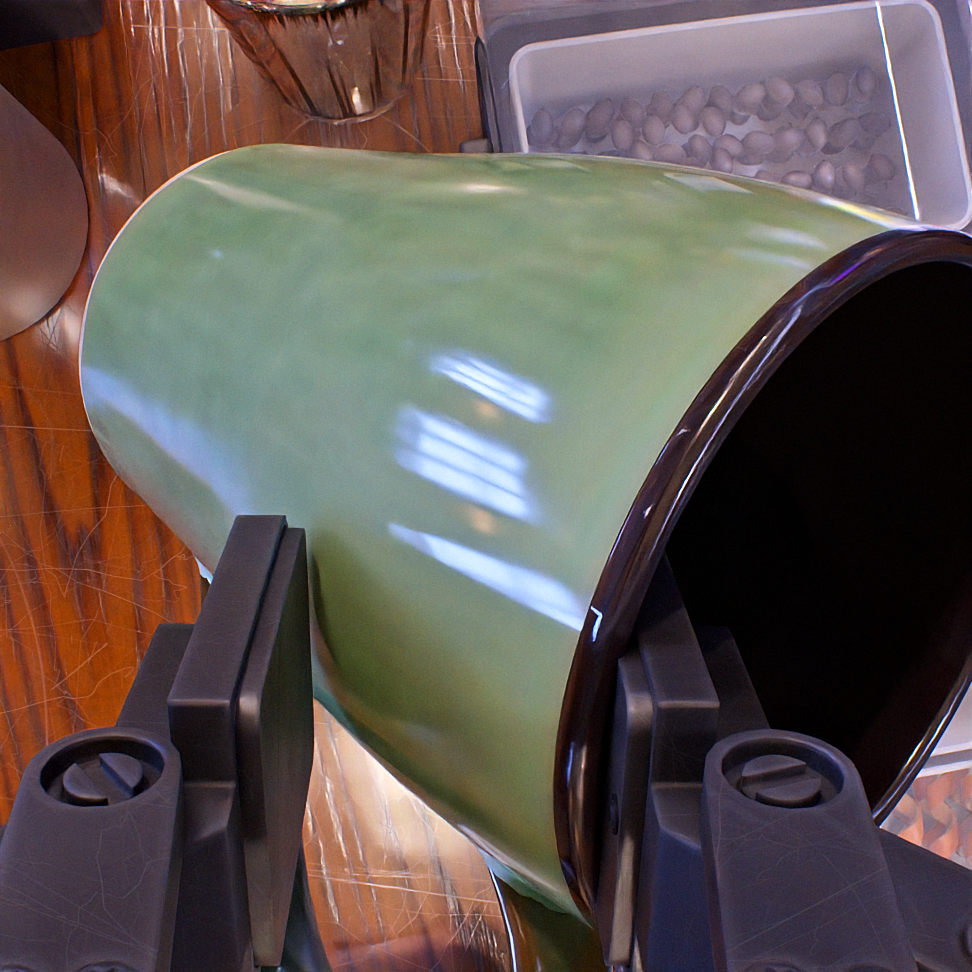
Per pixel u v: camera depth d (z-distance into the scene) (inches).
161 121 17.54
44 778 3.76
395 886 17.57
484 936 17.59
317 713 17.56
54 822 3.50
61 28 16.95
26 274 15.72
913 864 3.73
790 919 3.20
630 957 4.45
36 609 17.48
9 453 17.48
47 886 3.25
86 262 17.51
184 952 3.88
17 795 3.61
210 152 17.55
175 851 3.52
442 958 17.58
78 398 17.50
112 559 17.51
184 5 17.55
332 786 17.56
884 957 3.06
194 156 17.55
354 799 17.56
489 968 17.59
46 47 17.51
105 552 17.50
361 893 17.56
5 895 3.21
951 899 3.58
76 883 3.27
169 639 4.92
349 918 17.55
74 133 17.51
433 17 17.62
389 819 17.57
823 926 3.17
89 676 17.49
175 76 17.54
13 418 17.48
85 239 17.33
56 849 3.39
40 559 17.49
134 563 17.51
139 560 17.51
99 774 3.82
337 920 17.55
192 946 3.89
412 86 17.61
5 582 17.48
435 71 17.62
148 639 17.51
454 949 17.58
